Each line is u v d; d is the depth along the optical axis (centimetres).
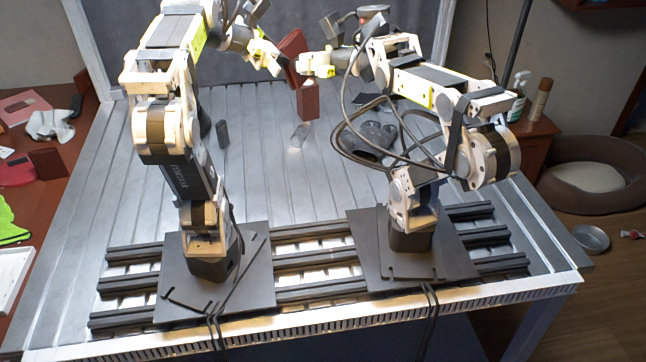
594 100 251.4
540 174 230.9
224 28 78.5
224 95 147.6
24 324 83.0
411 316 87.7
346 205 107.0
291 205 108.9
